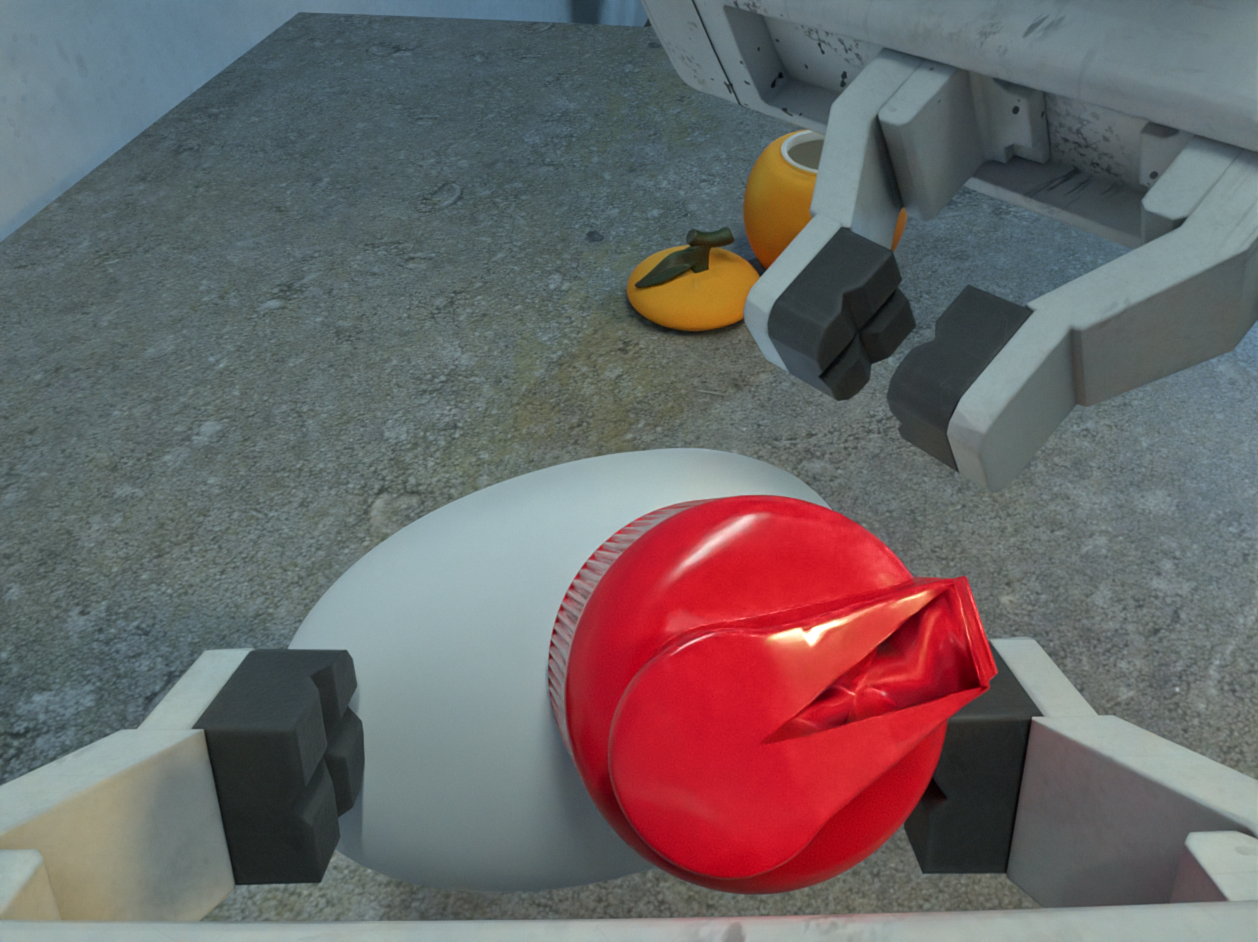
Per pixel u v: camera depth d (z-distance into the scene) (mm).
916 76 135
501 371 576
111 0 890
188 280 660
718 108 840
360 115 850
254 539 482
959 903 344
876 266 124
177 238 702
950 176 145
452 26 1007
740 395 555
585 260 664
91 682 422
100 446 537
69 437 543
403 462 521
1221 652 419
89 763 76
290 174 771
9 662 431
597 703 72
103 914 75
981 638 75
